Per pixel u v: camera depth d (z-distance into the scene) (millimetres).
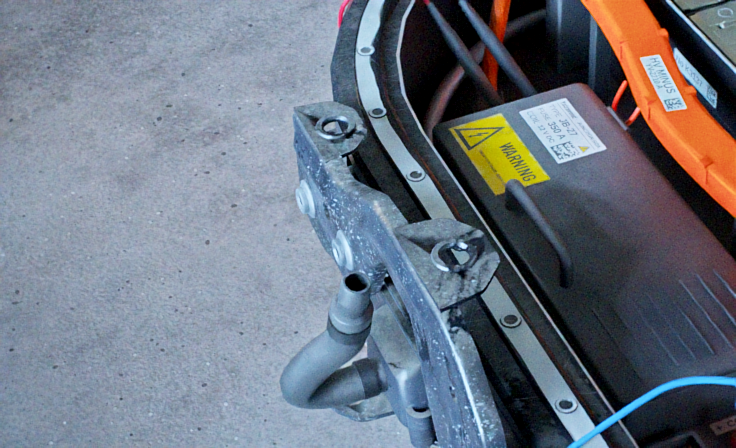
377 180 1060
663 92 1098
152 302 2254
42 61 2694
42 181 2463
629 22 1161
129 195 2427
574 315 989
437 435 955
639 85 1108
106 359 2178
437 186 1041
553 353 932
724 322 977
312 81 2610
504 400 918
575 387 912
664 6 1197
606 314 988
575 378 917
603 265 1019
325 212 1070
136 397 2124
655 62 1124
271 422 2078
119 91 2620
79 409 2114
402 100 1115
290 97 2582
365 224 964
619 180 1079
